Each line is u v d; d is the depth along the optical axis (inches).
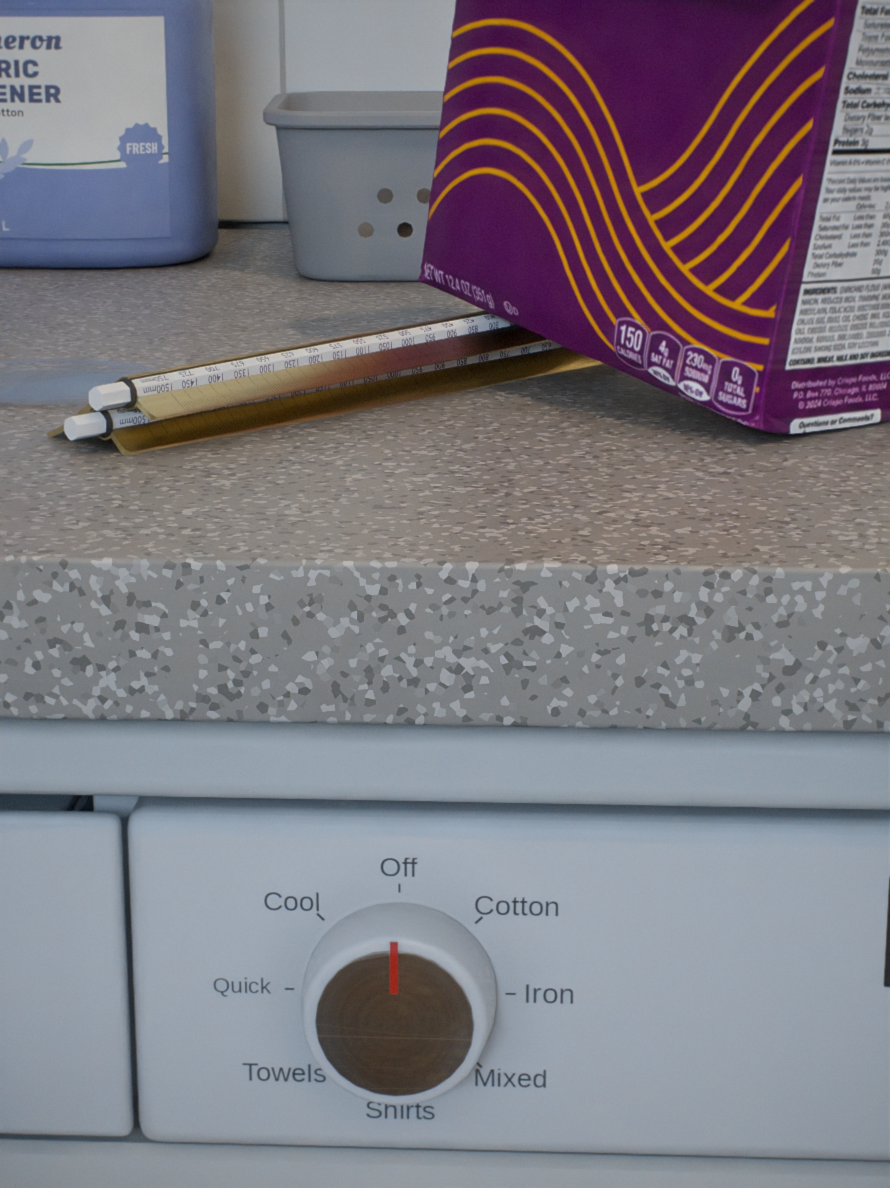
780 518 23.18
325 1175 25.89
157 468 25.34
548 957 24.88
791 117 25.24
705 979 24.85
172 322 34.66
